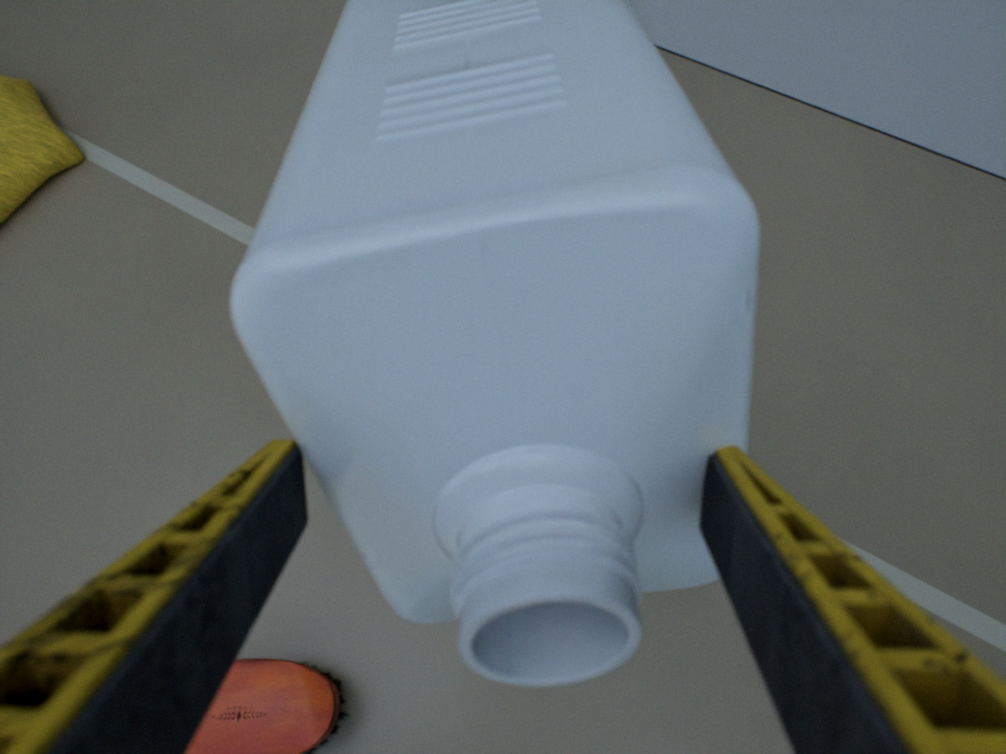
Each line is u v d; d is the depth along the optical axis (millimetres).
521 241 90
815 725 71
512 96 114
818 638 70
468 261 91
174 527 87
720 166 93
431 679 461
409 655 468
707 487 113
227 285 592
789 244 592
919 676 64
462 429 100
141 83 692
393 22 158
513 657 104
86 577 495
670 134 97
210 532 86
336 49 153
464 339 95
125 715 64
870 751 60
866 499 502
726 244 90
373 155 108
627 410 99
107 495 519
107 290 593
